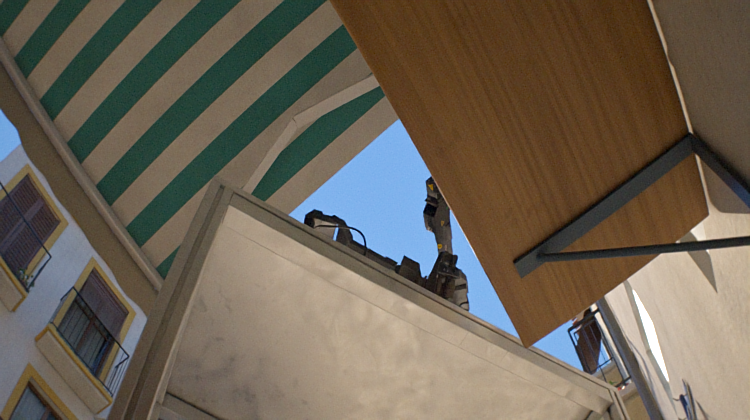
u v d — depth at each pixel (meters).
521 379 1.062
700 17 0.585
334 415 1.092
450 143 0.814
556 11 0.733
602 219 0.858
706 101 0.691
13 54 2.185
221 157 2.545
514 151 0.819
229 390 1.067
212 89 2.441
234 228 0.878
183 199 2.573
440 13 0.738
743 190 0.648
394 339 1.015
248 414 1.093
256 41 2.415
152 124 2.435
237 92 2.468
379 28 0.746
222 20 2.352
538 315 0.941
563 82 0.776
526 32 0.747
